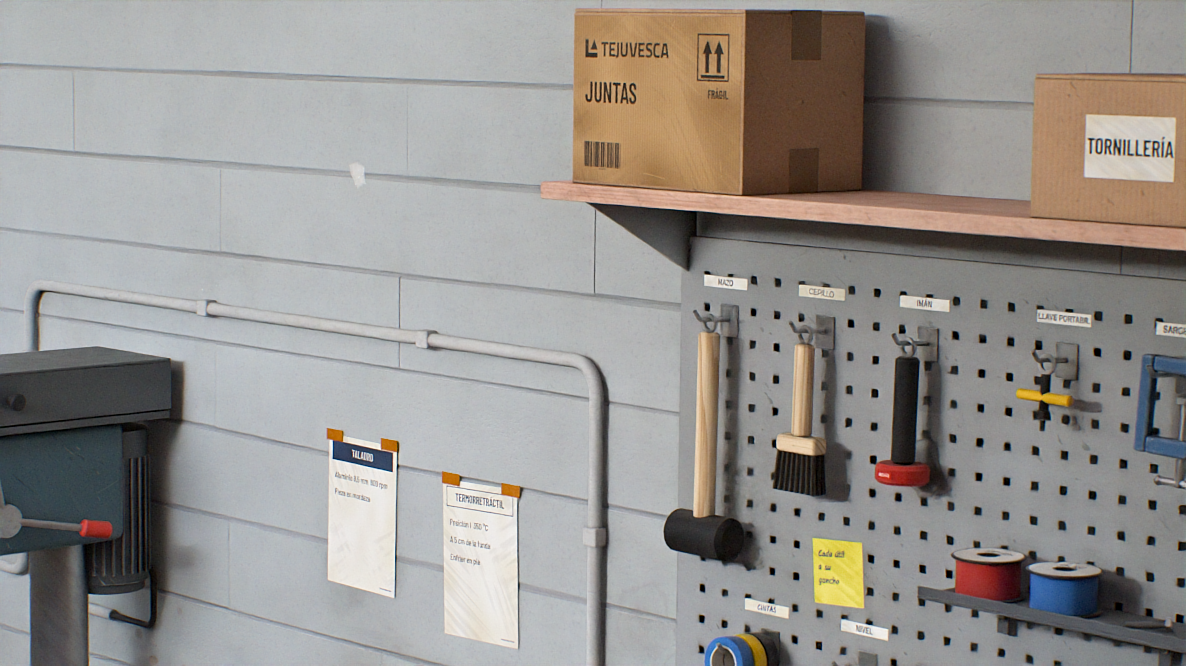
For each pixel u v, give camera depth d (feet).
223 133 13.258
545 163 11.622
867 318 10.320
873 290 10.289
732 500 10.894
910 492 10.228
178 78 13.494
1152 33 9.379
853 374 10.390
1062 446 9.708
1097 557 9.632
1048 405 9.593
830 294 10.408
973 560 9.633
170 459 13.766
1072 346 9.636
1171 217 8.552
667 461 11.217
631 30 10.213
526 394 11.813
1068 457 9.693
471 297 12.024
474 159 11.948
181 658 13.818
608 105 10.335
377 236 12.463
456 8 11.962
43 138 14.401
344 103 12.571
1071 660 9.746
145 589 14.011
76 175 14.202
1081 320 9.576
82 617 13.566
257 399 13.209
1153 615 9.479
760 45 9.833
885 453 10.303
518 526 11.909
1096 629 9.211
